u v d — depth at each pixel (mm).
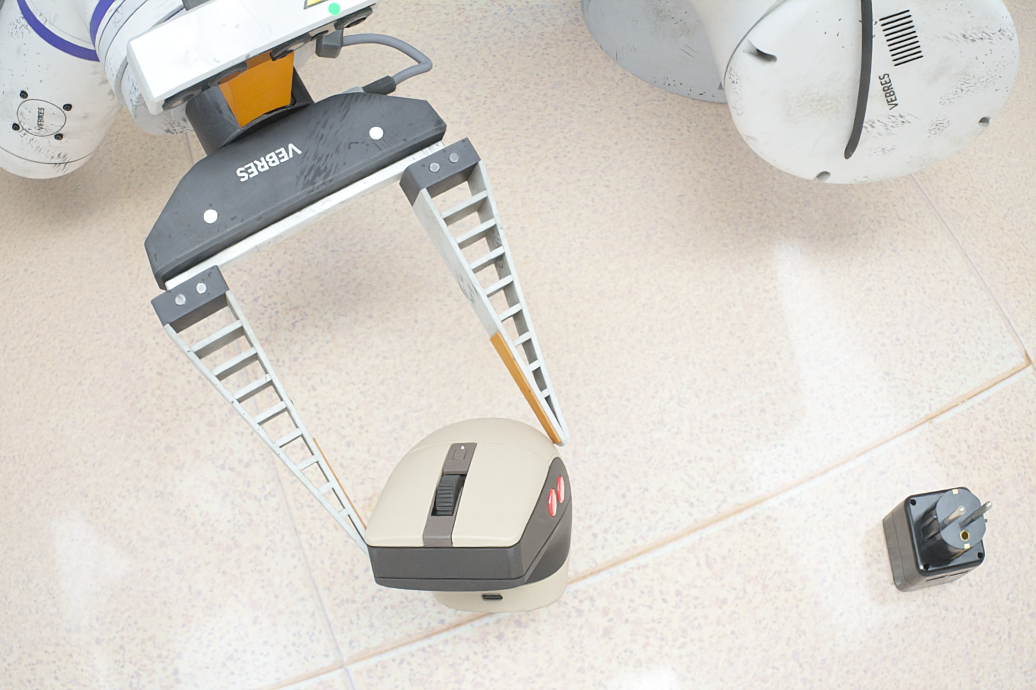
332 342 557
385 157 375
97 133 482
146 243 346
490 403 541
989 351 567
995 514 510
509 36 689
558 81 667
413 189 387
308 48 405
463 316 568
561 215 607
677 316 572
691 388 549
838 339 568
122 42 342
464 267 381
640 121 650
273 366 548
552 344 560
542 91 661
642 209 611
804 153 444
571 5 710
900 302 583
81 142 476
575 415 538
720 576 493
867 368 558
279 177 361
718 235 603
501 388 545
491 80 665
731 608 484
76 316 561
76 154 486
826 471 524
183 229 348
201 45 286
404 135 377
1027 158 657
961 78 393
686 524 507
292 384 543
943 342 569
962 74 390
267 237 368
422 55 404
